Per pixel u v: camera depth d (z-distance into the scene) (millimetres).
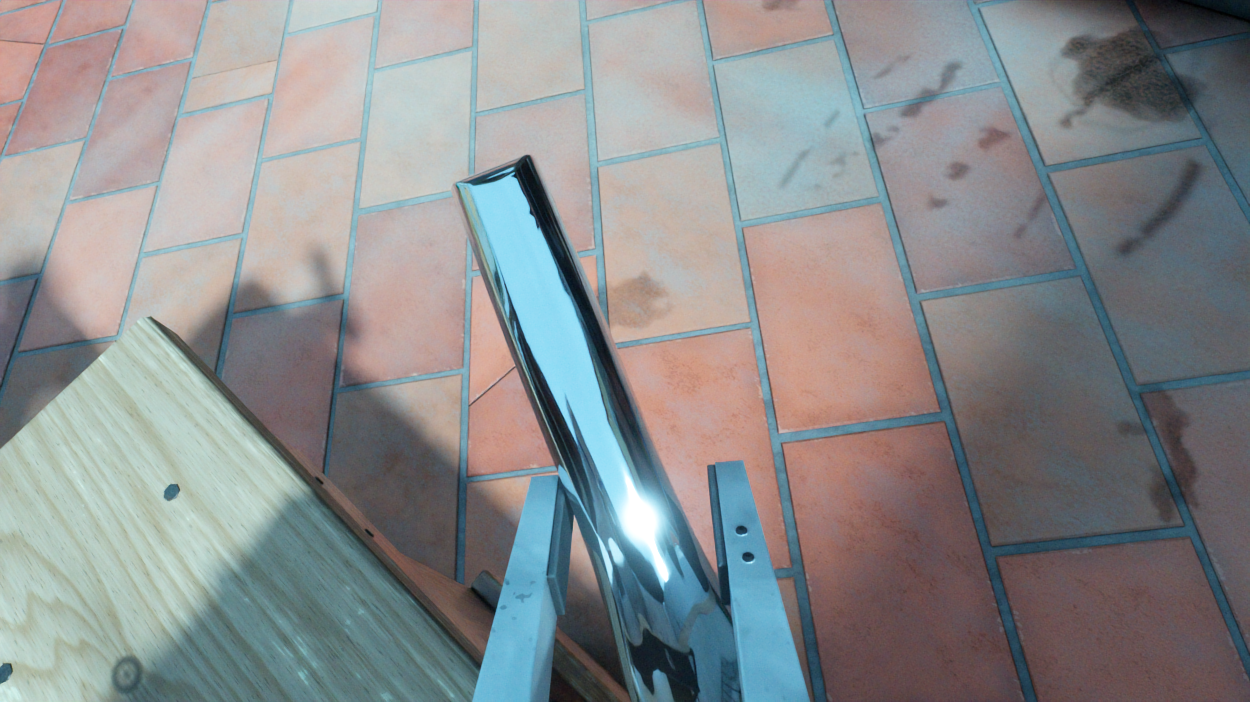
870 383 1096
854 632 957
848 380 1105
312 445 1253
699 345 1182
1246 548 906
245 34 1804
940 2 1385
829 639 960
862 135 1295
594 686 622
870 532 1006
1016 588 939
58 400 342
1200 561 911
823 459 1062
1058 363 1050
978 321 1102
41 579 302
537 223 184
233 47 1791
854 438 1066
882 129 1288
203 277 1478
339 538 282
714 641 179
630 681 181
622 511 177
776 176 1292
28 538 312
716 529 175
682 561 179
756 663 145
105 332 1469
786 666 143
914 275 1156
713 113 1384
